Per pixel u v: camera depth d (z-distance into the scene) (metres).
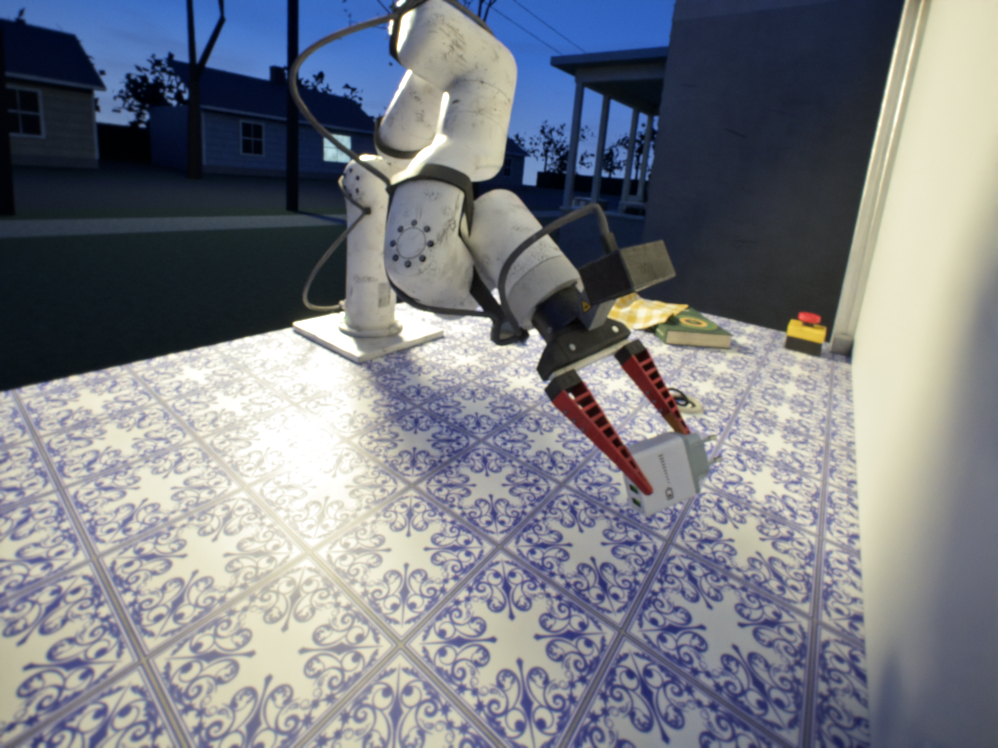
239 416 0.583
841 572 0.423
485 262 0.460
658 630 0.351
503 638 0.335
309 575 0.371
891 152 0.986
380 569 0.382
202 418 0.571
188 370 0.690
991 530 0.189
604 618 0.357
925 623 0.240
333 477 0.487
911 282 0.487
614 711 0.295
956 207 0.363
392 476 0.497
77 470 0.463
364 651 0.317
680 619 0.362
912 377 0.388
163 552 0.379
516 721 0.284
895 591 0.305
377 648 0.320
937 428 0.290
